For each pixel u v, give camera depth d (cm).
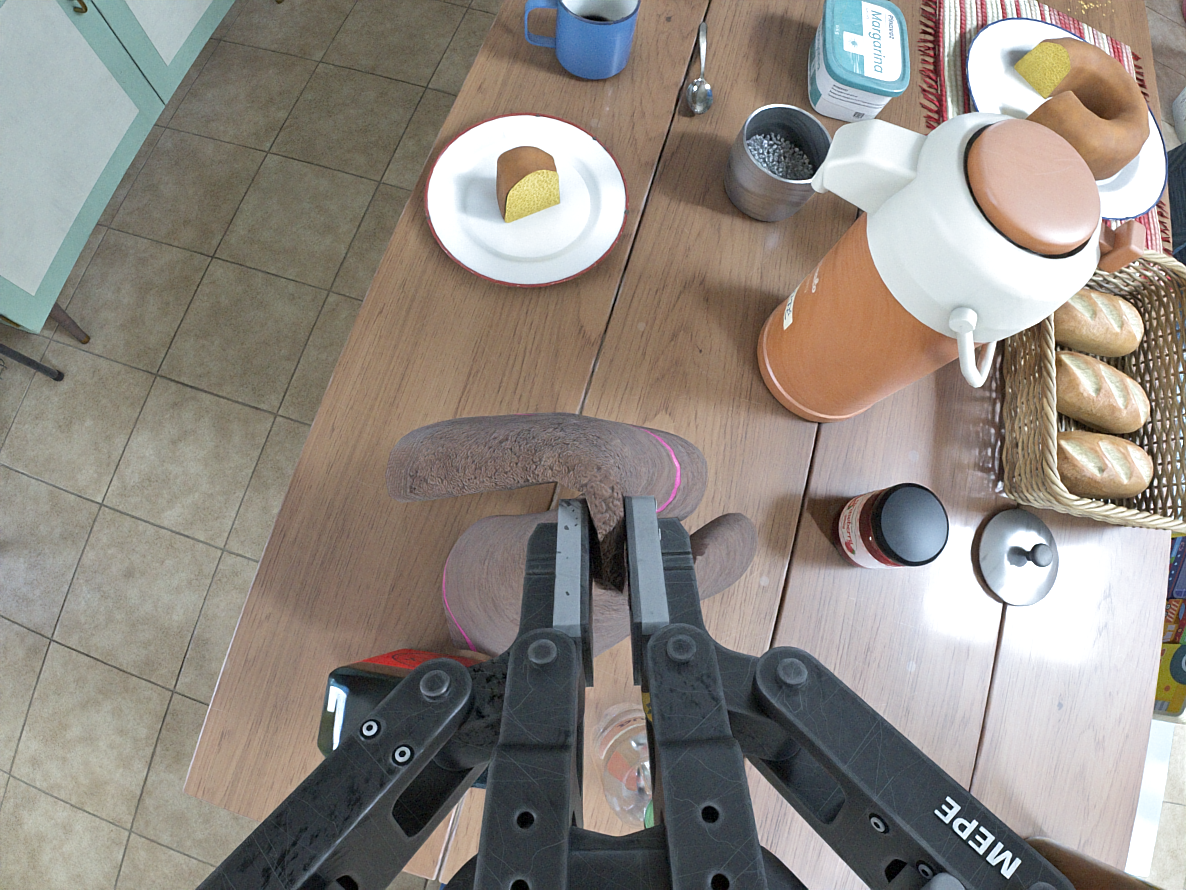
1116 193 64.8
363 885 9.3
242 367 129.8
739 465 54.9
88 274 130.9
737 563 29.4
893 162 32.2
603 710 49.4
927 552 46.5
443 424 18.3
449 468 16.0
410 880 111.2
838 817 9.5
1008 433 56.5
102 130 108.7
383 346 54.3
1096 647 54.4
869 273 37.7
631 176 60.3
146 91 116.2
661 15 65.5
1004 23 68.6
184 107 142.5
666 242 59.1
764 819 48.6
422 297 55.6
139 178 137.2
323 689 47.7
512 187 58.2
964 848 7.9
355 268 137.1
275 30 149.8
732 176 57.6
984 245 30.0
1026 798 50.7
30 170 95.8
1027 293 30.5
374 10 153.7
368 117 146.0
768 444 55.6
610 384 55.4
